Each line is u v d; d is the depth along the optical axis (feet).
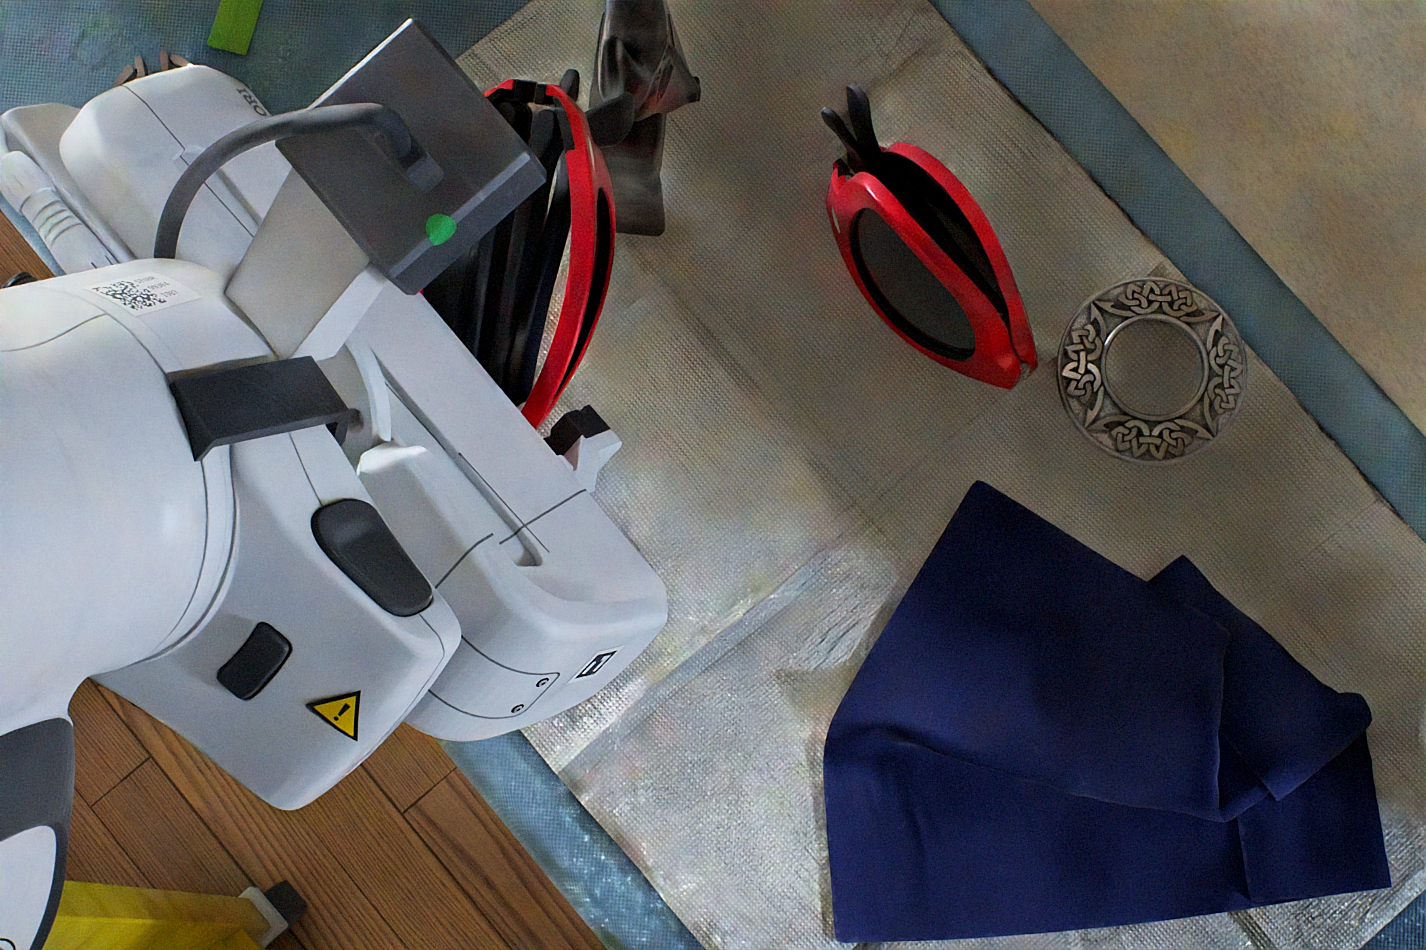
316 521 1.830
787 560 3.251
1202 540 3.252
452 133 1.795
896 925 3.161
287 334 1.870
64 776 1.754
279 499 1.814
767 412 3.287
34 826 1.726
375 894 6.001
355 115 1.659
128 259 2.068
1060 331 3.304
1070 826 3.183
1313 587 3.240
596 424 2.340
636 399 3.292
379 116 1.656
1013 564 3.244
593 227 2.286
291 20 3.399
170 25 3.399
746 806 3.192
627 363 3.301
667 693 3.220
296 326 1.862
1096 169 3.352
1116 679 3.199
